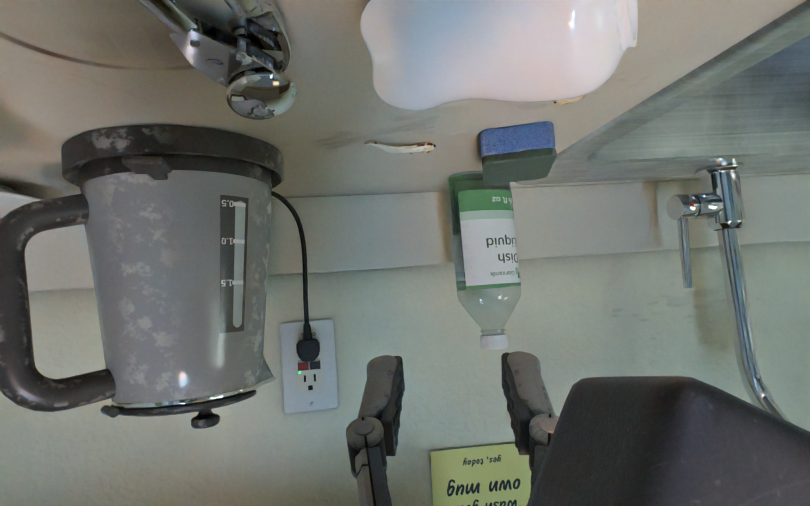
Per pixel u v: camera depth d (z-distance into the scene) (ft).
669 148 2.168
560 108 1.463
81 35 0.927
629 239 2.567
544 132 1.551
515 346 2.485
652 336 2.600
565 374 2.508
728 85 2.223
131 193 1.364
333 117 1.392
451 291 2.466
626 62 1.202
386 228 2.384
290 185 2.107
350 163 1.851
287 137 1.524
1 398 2.131
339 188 2.226
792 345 2.711
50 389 1.328
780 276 2.745
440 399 2.401
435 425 2.384
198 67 0.934
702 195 2.312
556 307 2.539
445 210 2.437
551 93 0.709
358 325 2.380
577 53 0.644
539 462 0.501
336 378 2.323
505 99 0.755
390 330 2.400
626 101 1.454
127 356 1.380
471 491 2.371
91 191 1.412
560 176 2.296
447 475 2.359
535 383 0.602
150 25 0.906
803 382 2.696
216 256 1.418
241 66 0.928
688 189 2.648
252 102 0.988
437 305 2.448
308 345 2.245
